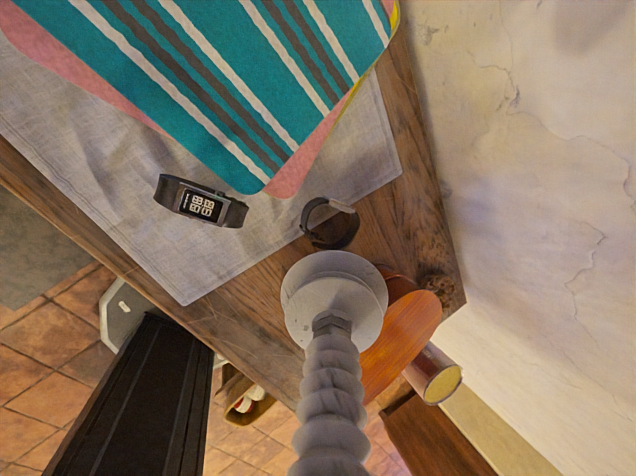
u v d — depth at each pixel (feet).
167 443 1.651
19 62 0.528
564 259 0.863
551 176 0.737
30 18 0.502
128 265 0.752
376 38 0.755
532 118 0.690
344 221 0.979
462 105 0.843
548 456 2.042
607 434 1.231
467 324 1.828
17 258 2.567
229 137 0.706
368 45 0.753
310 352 0.206
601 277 0.791
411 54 0.891
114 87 0.582
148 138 0.654
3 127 0.553
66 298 2.872
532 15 0.568
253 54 0.656
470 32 0.693
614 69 0.513
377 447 7.020
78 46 0.538
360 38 0.737
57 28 0.518
